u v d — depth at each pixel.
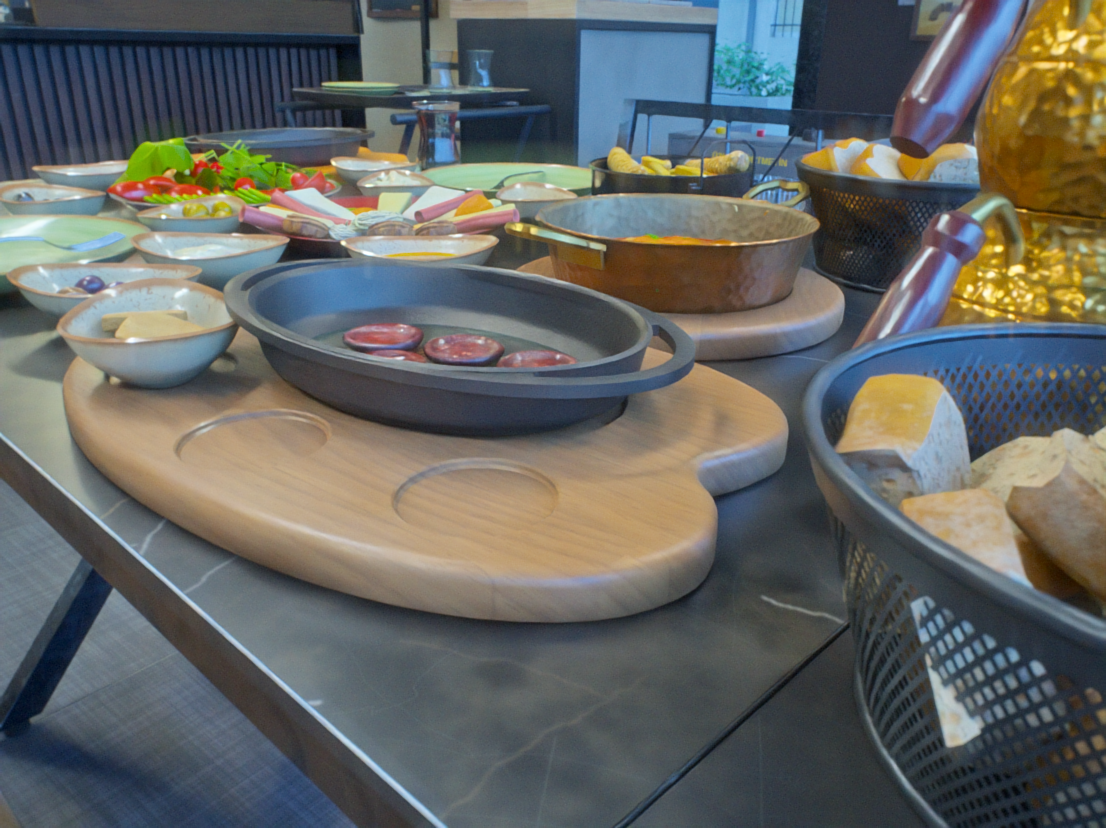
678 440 0.384
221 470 0.359
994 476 0.288
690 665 0.277
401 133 5.511
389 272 0.529
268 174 0.964
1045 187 0.378
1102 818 0.172
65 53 2.856
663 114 1.898
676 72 2.330
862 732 0.251
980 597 0.166
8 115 2.777
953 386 0.308
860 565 0.209
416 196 0.925
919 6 3.431
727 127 1.798
